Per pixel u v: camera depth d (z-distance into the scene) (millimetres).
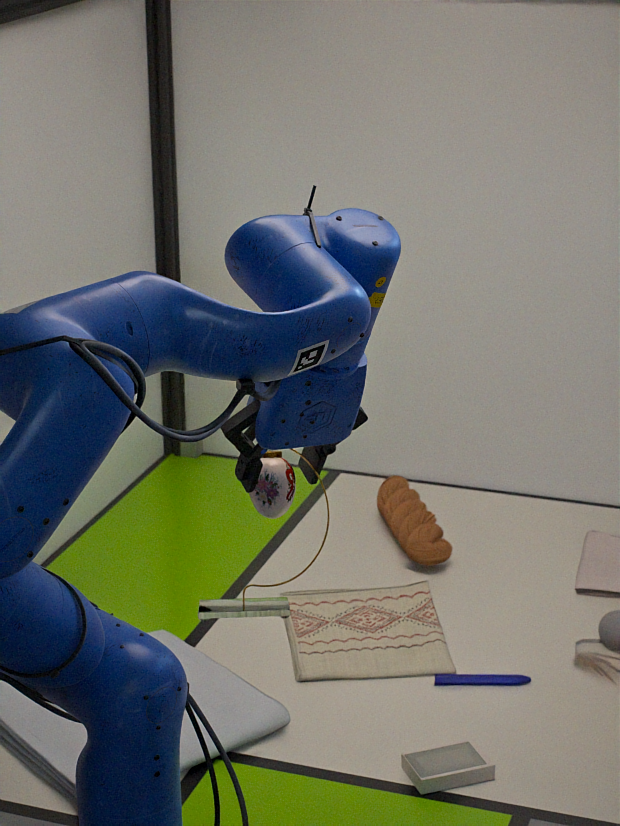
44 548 2431
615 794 1875
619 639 2160
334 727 2012
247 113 2580
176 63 2590
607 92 2385
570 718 2025
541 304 2528
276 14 2509
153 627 2249
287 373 1394
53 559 2443
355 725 2016
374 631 2226
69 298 1309
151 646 1472
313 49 2509
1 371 1256
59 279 2381
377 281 1473
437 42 2442
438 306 2584
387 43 2468
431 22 2435
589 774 1913
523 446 2617
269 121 2572
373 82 2496
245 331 1346
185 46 2576
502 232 2509
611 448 2570
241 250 1435
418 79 2471
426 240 2554
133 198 2583
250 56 2546
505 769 1924
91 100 2412
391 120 2507
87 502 2550
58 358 1226
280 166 2592
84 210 2431
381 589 2333
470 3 2407
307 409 1570
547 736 1988
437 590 2341
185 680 1488
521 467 2631
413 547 2386
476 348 2587
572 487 2614
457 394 2624
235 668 2145
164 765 1495
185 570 2406
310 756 1954
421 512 2449
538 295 2524
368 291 1477
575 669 2134
